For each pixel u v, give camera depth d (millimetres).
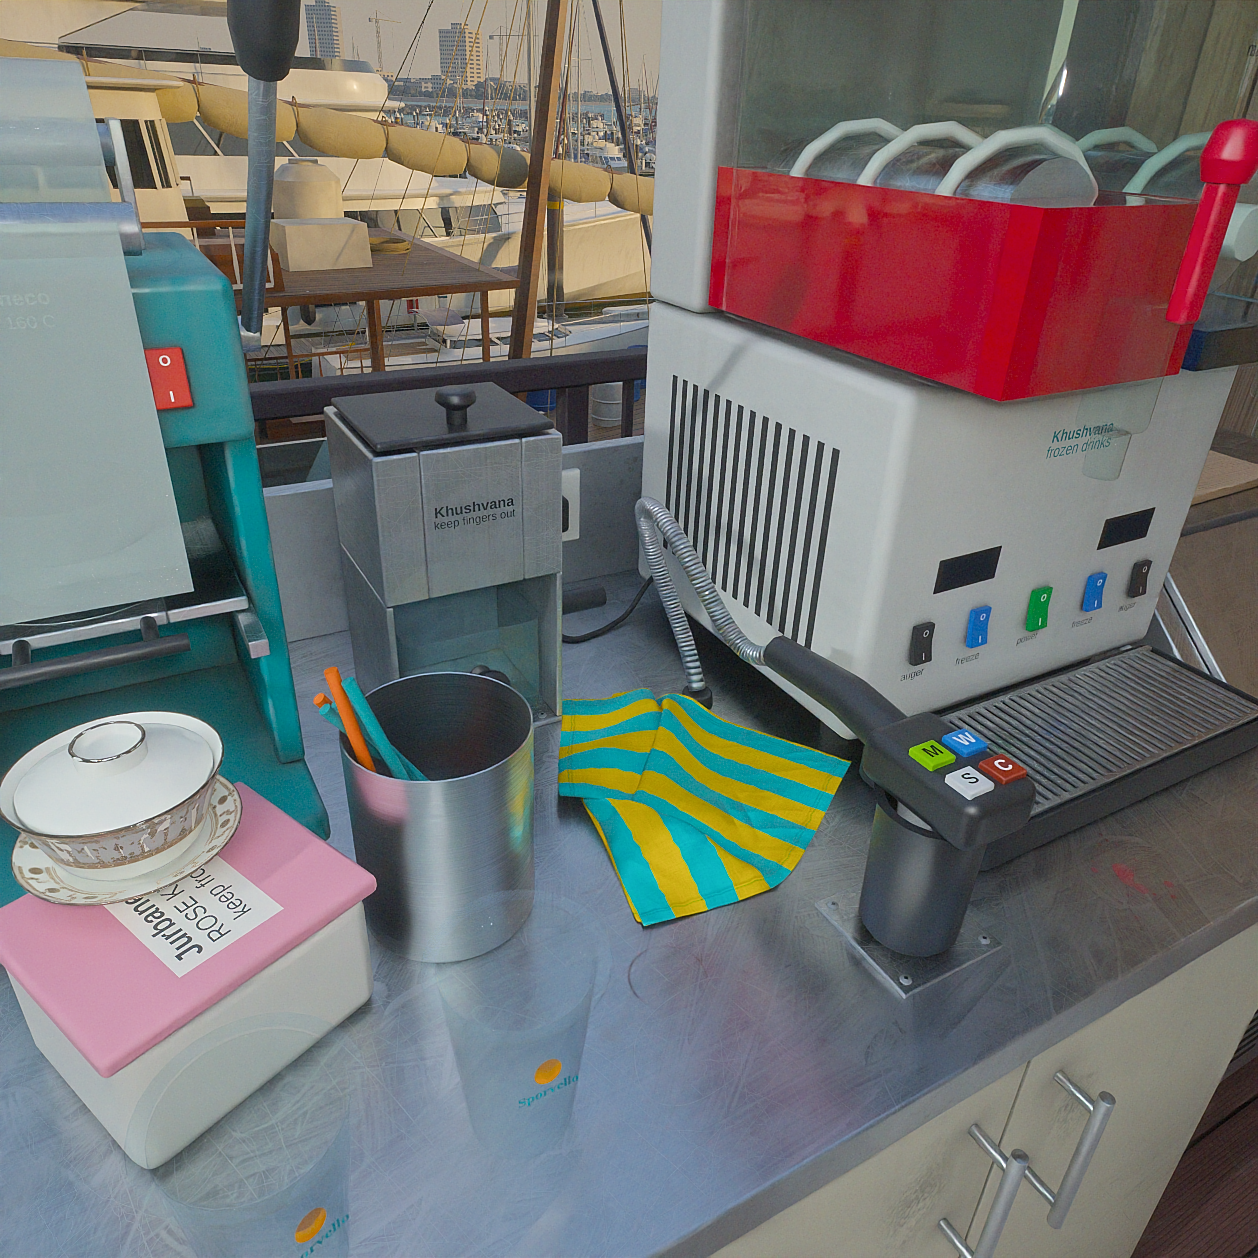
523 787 593
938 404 666
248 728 768
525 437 721
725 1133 523
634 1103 536
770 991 607
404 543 707
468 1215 480
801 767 812
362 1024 575
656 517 776
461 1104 532
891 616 743
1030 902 685
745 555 861
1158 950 650
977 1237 825
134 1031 450
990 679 853
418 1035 570
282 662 689
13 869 504
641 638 1000
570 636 986
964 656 817
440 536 719
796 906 673
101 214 503
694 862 684
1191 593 1067
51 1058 526
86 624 598
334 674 548
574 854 710
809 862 712
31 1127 512
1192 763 806
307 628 968
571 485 1039
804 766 814
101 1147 504
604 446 1051
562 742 831
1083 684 880
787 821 750
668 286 879
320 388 1261
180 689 813
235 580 658
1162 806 786
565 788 746
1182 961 673
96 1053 439
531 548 764
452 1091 539
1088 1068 775
